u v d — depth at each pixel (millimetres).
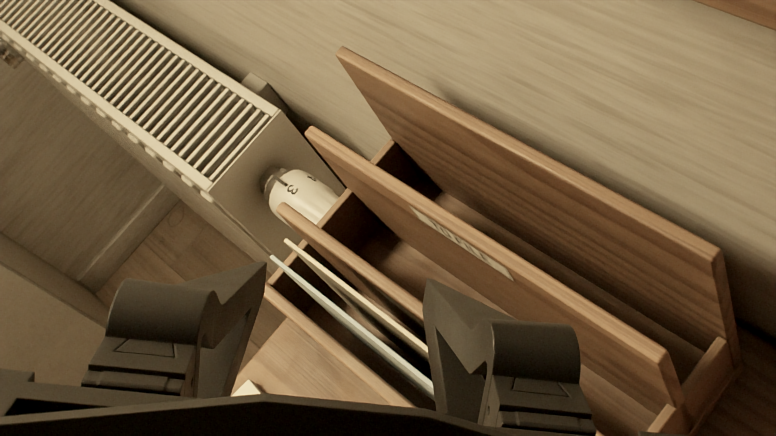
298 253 507
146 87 903
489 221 602
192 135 901
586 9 358
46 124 1615
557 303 442
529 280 445
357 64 522
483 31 445
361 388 591
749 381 504
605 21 356
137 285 198
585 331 450
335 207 594
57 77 1027
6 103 1545
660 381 426
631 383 476
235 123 832
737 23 298
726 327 447
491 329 200
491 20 428
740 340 516
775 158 351
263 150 827
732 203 410
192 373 192
